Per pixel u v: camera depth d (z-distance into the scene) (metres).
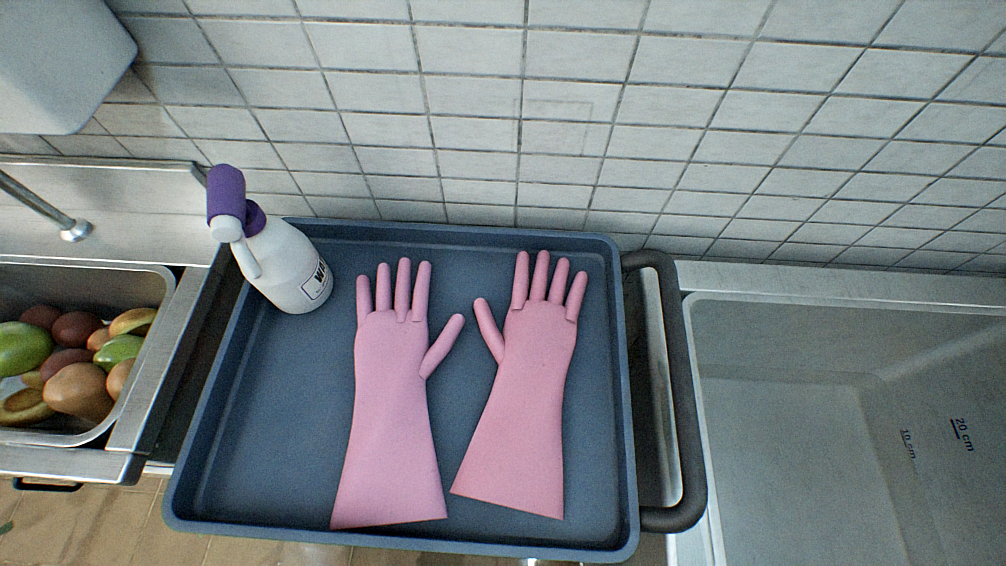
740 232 0.618
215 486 0.466
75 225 0.603
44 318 0.657
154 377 0.520
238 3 0.368
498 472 0.455
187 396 0.588
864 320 0.616
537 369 0.508
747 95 0.419
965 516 0.632
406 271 0.573
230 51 0.409
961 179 0.498
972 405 0.636
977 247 0.614
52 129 0.342
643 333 0.575
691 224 0.608
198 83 0.444
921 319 0.603
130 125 0.501
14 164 0.551
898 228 0.587
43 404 0.607
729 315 0.627
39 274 0.615
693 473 0.411
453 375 0.526
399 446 0.469
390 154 0.521
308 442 0.488
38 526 1.185
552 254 0.607
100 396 0.571
